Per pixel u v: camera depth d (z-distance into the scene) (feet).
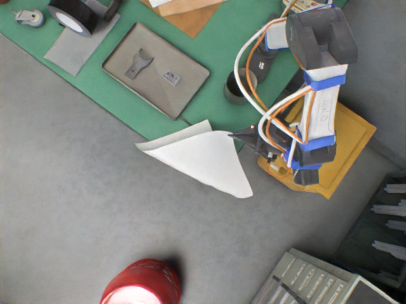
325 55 2.208
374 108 5.012
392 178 5.925
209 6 3.530
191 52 3.466
